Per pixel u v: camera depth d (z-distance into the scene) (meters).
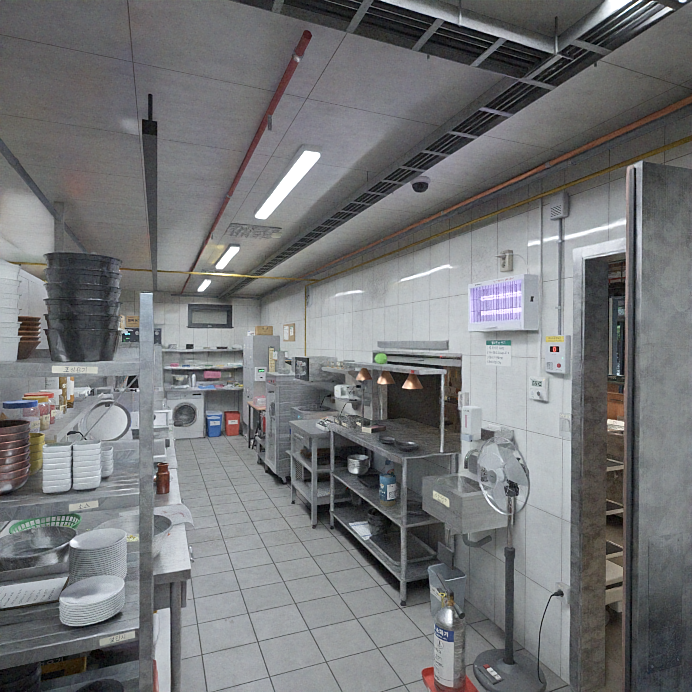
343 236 4.095
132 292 8.386
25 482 1.238
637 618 1.028
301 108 1.869
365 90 1.734
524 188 2.606
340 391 4.596
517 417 2.653
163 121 1.984
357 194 2.686
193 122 1.992
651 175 1.027
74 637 1.186
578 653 2.254
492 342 2.844
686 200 1.060
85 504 1.180
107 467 1.348
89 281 1.231
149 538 1.237
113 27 1.394
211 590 3.191
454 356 3.214
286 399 5.539
